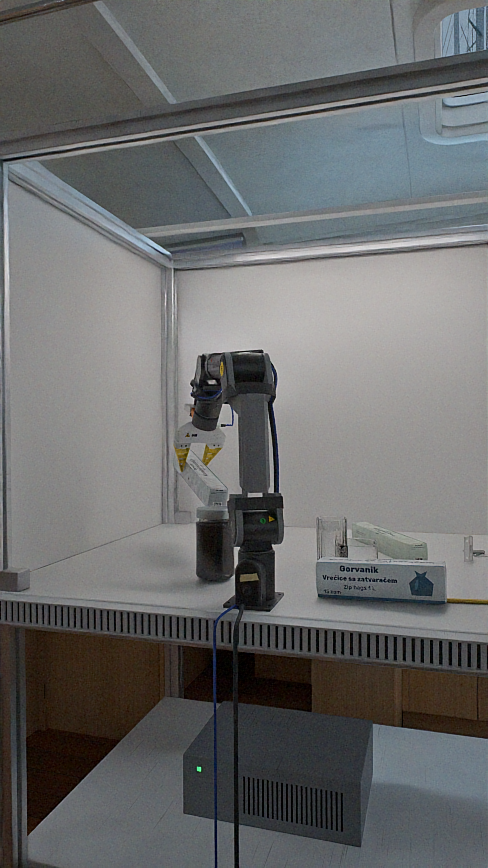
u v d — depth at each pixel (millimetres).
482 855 1168
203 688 2147
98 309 1523
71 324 1408
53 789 1788
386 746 1568
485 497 1650
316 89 932
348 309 1750
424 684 2063
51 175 1267
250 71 1574
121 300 1637
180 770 1464
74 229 1421
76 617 1027
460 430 1666
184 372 1899
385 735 1624
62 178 2162
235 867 913
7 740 1118
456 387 1668
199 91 1661
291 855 1171
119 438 1625
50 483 1328
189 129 1004
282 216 1553
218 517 1152
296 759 1274
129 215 2439
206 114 981
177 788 1391
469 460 1661
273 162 2028
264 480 1031
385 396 1723
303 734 1377
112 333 1590
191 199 2297
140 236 1658
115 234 1545
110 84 1635
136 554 1424
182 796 1361
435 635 868
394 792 1371
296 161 2019
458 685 2029
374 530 1466
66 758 1955
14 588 1100
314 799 1216
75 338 1424
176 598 1054
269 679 2220
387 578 1009
